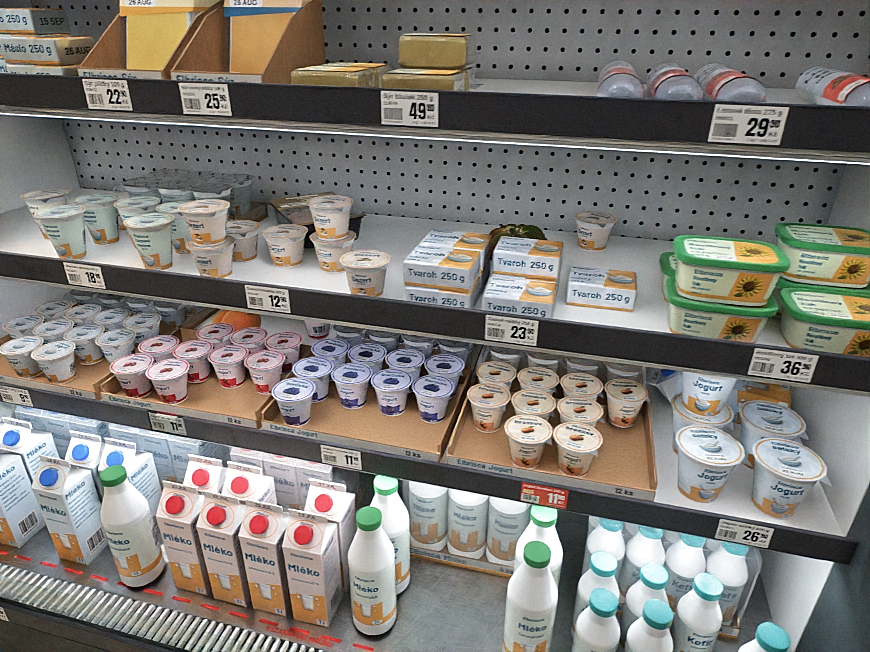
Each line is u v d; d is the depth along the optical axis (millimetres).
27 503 1214
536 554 895
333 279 968
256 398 1146
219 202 944
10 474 1168
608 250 1098
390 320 850
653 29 1003
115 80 794
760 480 876
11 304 1317
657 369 1189
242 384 1184
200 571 1086
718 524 860
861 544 813
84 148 1402
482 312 807
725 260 727
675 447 1009
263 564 1026
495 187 1191
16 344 1190
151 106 798
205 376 1192
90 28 1264
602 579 956
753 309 744
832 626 864
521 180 1172
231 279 898
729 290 746
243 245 1006
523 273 880
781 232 824
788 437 922
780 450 884
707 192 1094
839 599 853
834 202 1047
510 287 852
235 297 904
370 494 1356
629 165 1108
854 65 955
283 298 881
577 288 871
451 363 1139
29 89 835
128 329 1250
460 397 1096
